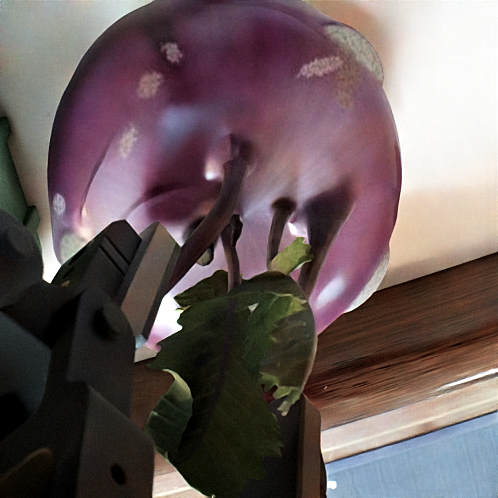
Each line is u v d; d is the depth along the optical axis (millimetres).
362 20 271
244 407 162
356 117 214
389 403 259
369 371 260
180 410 159
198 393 166
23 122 274
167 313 209
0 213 118
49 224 283
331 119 210
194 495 1392
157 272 150
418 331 267
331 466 1384
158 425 158
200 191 203
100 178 201
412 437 1379
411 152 282
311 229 204
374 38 272
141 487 97
